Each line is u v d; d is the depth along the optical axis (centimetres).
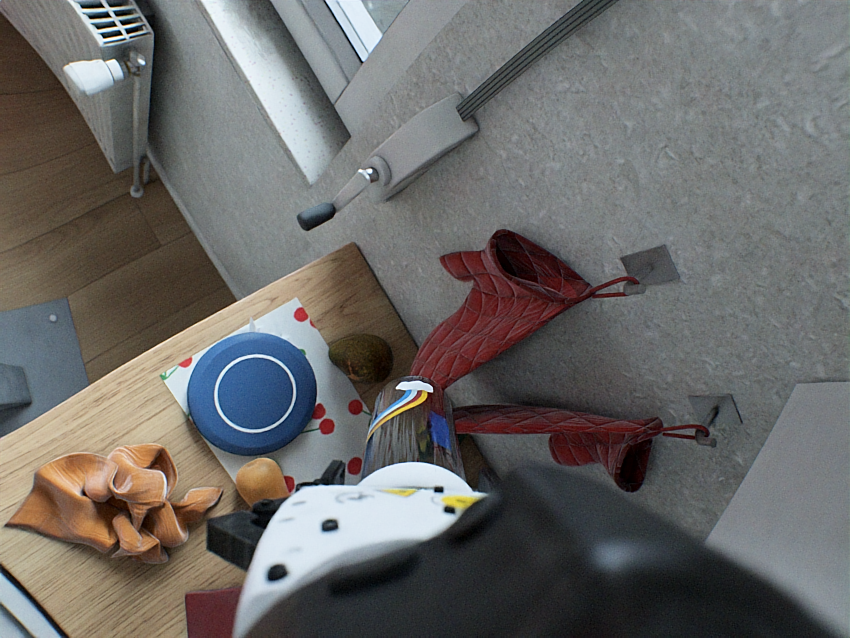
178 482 63.0
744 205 33.6
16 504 53.8
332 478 24.0
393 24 62.2
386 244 72.7
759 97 29.0
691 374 45.0
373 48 72.3
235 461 66.7
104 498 55.5
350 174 69.8
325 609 7.6
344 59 75.6
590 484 8.3
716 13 28.3
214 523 19.3
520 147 45.8
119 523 56.2
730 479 47.6
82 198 137.4
